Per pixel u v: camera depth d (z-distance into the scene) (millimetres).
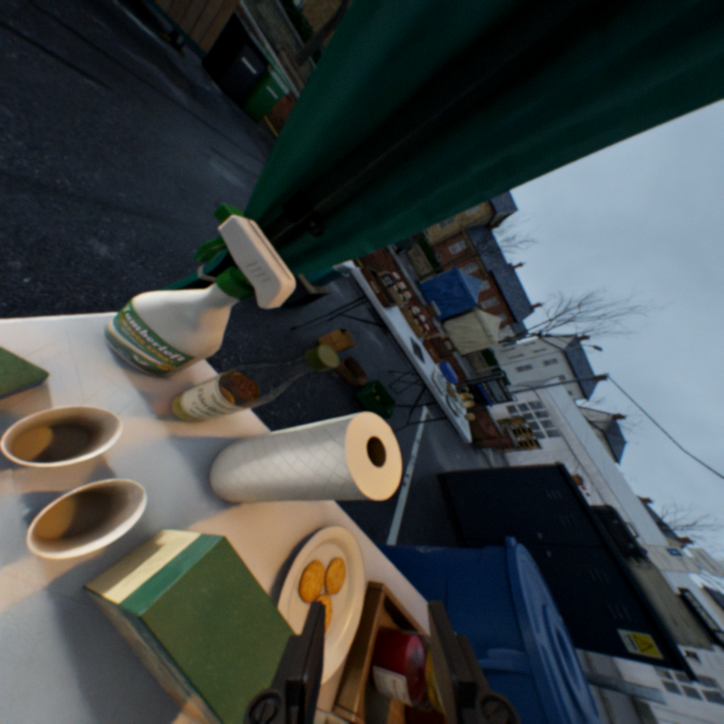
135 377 291
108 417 219
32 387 219
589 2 219
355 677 314
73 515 207
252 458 275
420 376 1661
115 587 178
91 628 191
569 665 791
